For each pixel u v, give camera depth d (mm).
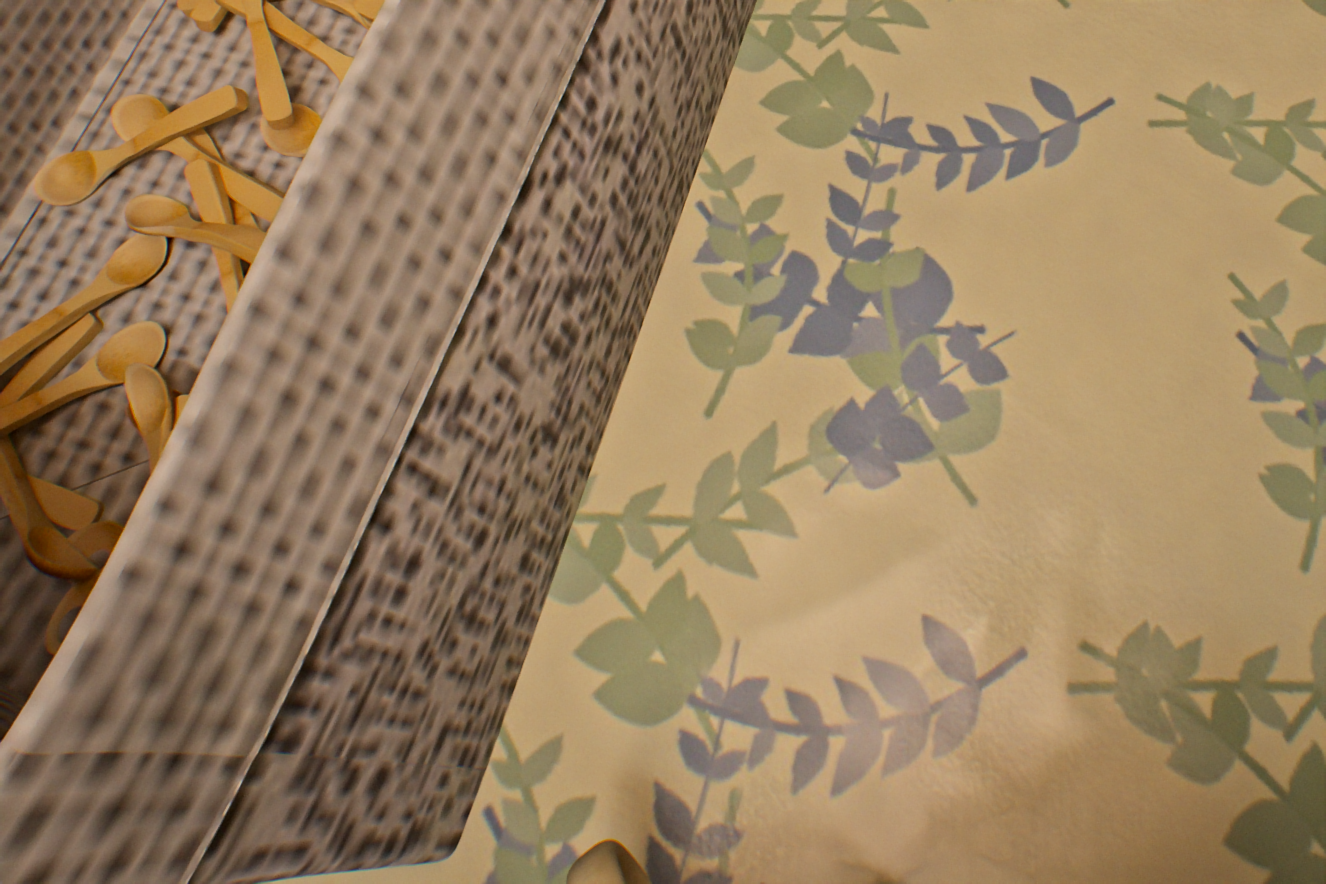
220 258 428
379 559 273
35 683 371
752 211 457
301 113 474
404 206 266
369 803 290
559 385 352
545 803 353
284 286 235
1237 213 454
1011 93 483
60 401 404
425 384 276
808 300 437
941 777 356
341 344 250
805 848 346
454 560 307
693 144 445
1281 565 386
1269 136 471
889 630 378
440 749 322
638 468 407
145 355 423
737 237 451
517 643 364
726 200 459
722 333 431
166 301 435
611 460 408
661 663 374
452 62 279
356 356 254
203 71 488
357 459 257
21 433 409
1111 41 495
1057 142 471
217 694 225
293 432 239
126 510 397
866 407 417
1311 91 481
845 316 434
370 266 257
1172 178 462
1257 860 343
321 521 248
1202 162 465
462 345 293
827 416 415
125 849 212
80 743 198
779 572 388
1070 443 409
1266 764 356
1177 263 443
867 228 452
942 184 462
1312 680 368
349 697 271
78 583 382
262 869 254
